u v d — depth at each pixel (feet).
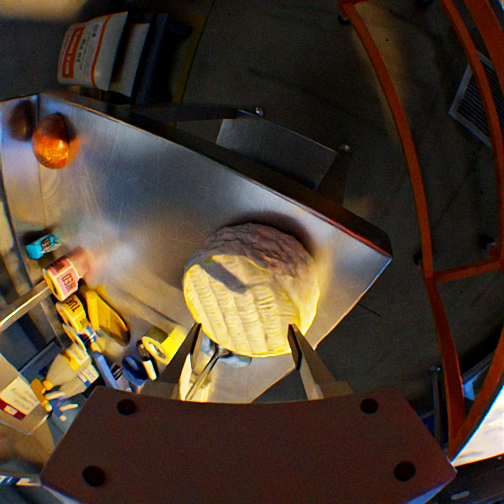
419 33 1.737
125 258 0.907
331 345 4.383
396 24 1.810
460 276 2.218
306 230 0.551
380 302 3.568
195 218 0.666
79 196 0.883
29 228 1.070
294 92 2.773
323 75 2.528
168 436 0.168
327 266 0.569
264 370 0.865
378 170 2.791
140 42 2.305
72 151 0.785
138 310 1.057
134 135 0.627
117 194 0.764
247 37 2.607
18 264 3.747
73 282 1.197
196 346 0.399
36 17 1.600
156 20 2.280
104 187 0.781
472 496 0.844
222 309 0.592
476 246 2.519
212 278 0.553
